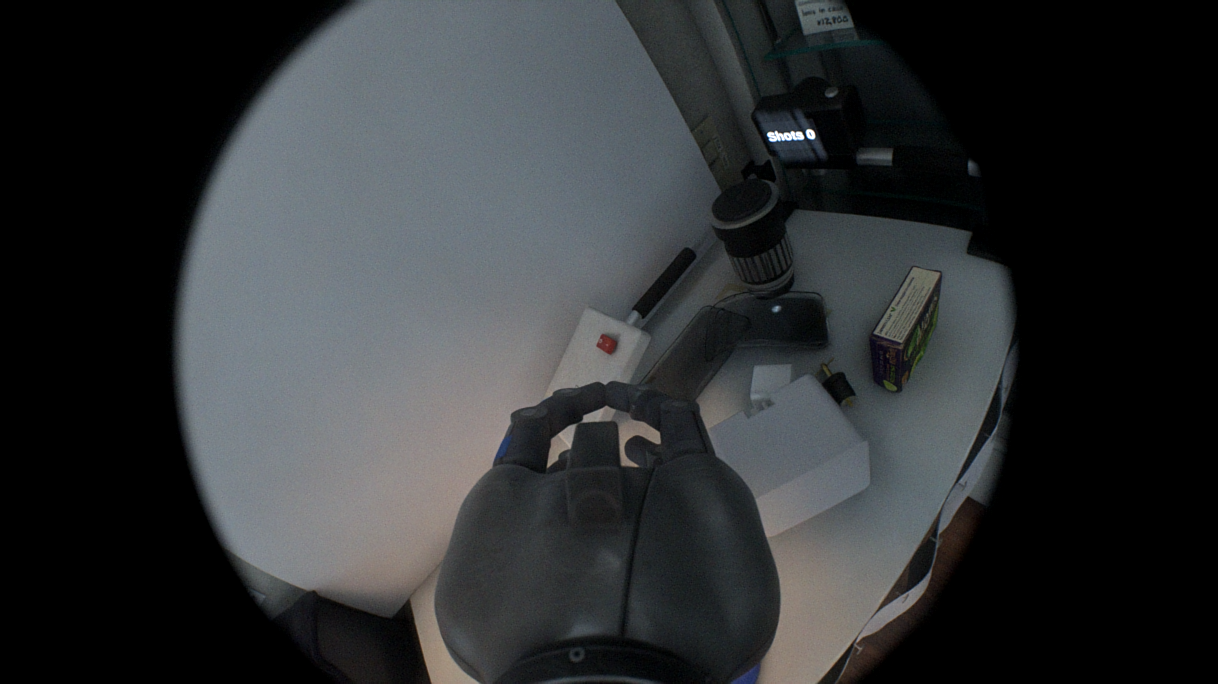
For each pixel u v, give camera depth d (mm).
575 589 83
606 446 103
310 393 362
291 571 393
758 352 418
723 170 591
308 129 298
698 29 491
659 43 468
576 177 441
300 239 322
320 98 295
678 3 460
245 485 347
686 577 92
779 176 622
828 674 277
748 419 277
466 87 355
